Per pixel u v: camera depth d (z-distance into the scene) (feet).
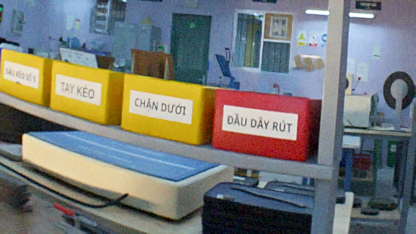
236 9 28.098
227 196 2.285
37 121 3.415
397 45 25.684
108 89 1.595
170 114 1.530
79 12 30.474
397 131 11.257
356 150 25.284
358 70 25.946
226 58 26.429
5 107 3.172
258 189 2.594
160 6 29.108
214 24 28.149
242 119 1.476
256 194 2.425
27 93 1.683
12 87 1.705
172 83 1.546
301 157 1.415
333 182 1.525
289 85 26.648
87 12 30.252
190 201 2.542
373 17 24.595
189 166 2.892
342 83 1.631
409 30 25.659
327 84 1.443
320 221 1.380
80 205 2.265
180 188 2.400
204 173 2.824
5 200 1.846
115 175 2.469
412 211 13.867
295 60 26.657
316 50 26.624
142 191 2.421
